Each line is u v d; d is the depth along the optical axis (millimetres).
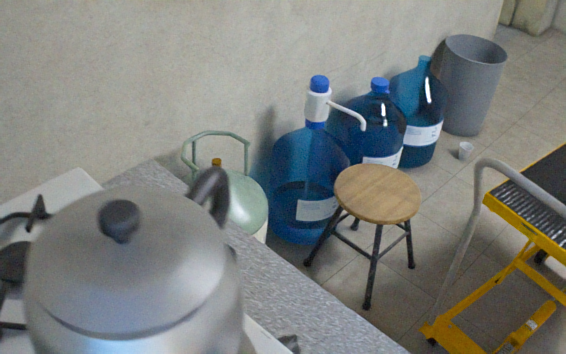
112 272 333
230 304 364
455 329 1715
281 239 2124
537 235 1312
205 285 343
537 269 2073
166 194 400
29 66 1189
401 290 1967
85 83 1329
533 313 1907
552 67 3432
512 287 1998
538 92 3149
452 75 2556
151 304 324
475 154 2619
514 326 1861
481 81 2502
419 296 1950
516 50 3568
